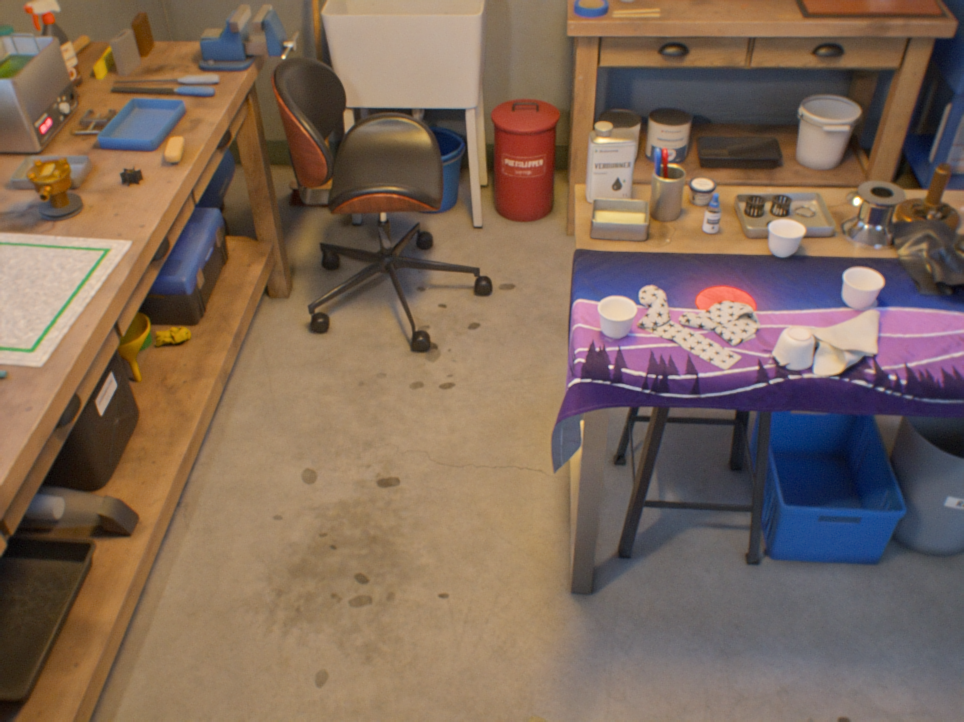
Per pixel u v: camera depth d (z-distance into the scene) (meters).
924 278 1.982
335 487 2.661
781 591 2.351
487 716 2.127
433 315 3.240
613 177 2.210
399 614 2.338
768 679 2.172
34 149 2.314
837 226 2.152
